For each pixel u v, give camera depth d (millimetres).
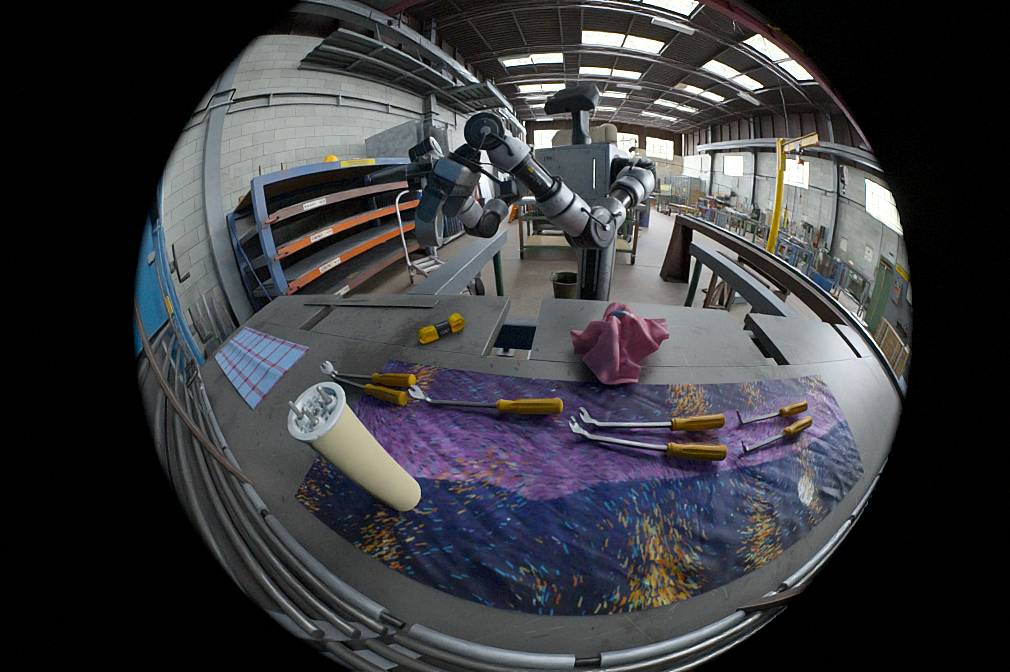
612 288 2494
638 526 158
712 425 223
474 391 331
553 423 280
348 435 120
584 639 61
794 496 97
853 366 184
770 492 126
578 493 201
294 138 1656
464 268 795
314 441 99
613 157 589
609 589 107
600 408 294
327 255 2156
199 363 311
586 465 228
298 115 1490
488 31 3769
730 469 177
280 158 1585
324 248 2751
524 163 359
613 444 242
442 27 2809
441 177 337
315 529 127
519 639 67
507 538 164
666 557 120
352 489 188
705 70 3613
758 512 114
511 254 3668
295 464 192
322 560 96
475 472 227
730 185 10023
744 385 280
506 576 129
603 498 192
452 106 5715
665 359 361
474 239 4776
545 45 4722
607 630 66
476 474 225
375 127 3220
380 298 613
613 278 2727
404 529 161
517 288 2577
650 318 470
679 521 150
